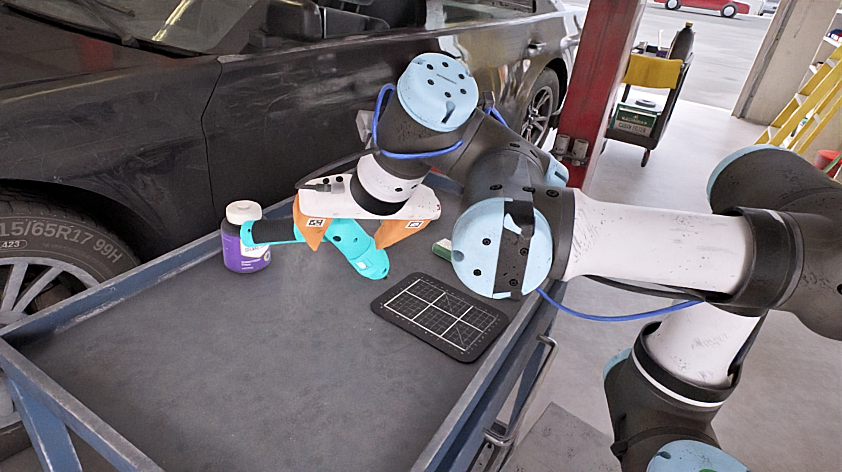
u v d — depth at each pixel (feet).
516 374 2.368
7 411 4.012
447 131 1.255
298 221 1.676
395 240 1.984
